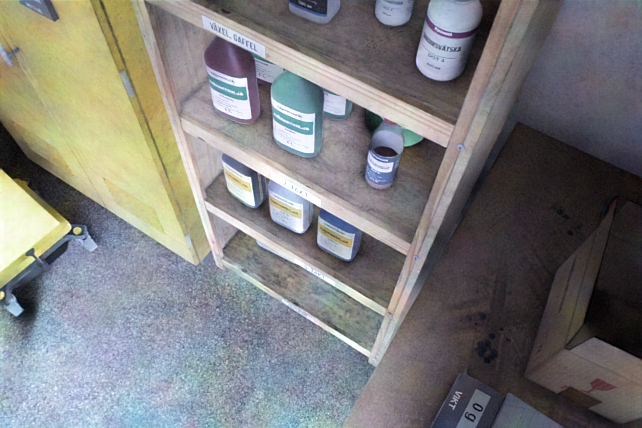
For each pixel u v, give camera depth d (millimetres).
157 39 1036
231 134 1195
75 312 1841
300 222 1420
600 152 1133
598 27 942
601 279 923
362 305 1773
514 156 1105
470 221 1021
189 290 1893
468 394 824
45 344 1781
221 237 1816
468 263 974
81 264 1936
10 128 1913
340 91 837
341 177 1141
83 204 2070
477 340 899
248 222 1492
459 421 801
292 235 1473
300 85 1004
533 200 1049
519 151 1112
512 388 858
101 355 1766
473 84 679
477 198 1049
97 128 1402
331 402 1704
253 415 1679
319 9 832
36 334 1798
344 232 1306
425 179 1143
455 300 935
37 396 1694
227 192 1542
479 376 867
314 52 825
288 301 1778
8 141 2221
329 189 1124
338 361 1774
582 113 1088
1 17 1219
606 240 733
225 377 1738
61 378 1724
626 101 1015
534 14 569
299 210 1368
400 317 1391
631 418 796
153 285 1900
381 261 1438
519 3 566
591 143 1129
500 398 811
